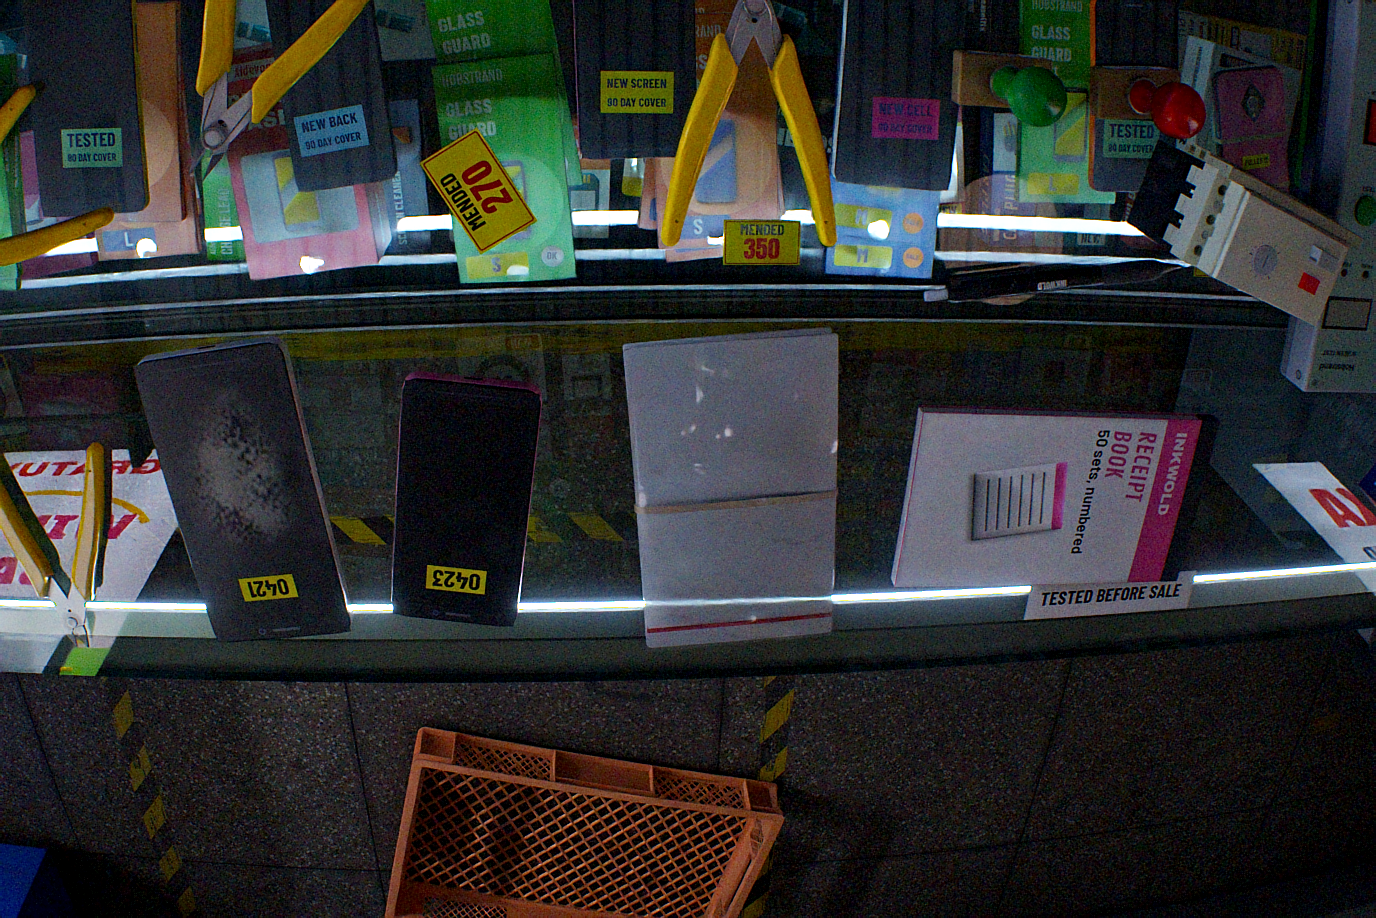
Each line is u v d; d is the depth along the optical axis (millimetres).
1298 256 433
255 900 2066
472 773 1778
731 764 1888
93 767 1918
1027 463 555
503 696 1822
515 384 543
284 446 553
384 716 1844
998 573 585
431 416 545
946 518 570
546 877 2016
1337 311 490
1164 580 588
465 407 543
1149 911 2103
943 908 2075
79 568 584
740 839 1960
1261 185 424
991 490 562
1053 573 585
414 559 581
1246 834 2021
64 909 1990
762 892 2037
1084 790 1937
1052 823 1974
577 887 2028
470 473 559
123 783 1933
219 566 585
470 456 555
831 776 1903
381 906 2062
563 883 2023
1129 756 1901
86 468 557
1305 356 507
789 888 2034
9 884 1863
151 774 1919
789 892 2039
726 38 466
